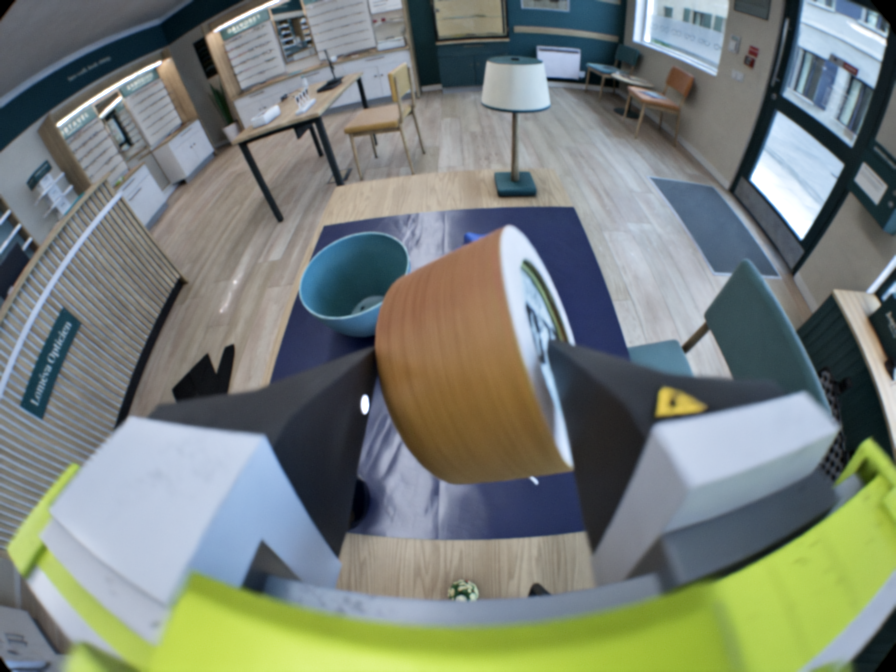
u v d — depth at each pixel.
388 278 0.584
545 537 0.361
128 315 1.413
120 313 1.361
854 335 0.654
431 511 0.398
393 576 0.352
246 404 0.054
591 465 0.059
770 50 0.831
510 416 0.078
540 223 0.682
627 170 2.118
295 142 3.204
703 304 1.377
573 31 2.772
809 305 1.243
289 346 0.574
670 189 1.951
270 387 0.064
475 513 0.390
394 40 2.868
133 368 1.442
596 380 0.058
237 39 2.526
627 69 2.956
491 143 2.475
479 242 0.099
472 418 0.083
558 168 2.160
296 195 2.376
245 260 1.983
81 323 1.045
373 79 3.266
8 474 0.432
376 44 3.080
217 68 2.693
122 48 1.568
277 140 3.424
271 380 0.537
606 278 1.532
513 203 0.733
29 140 0.895
